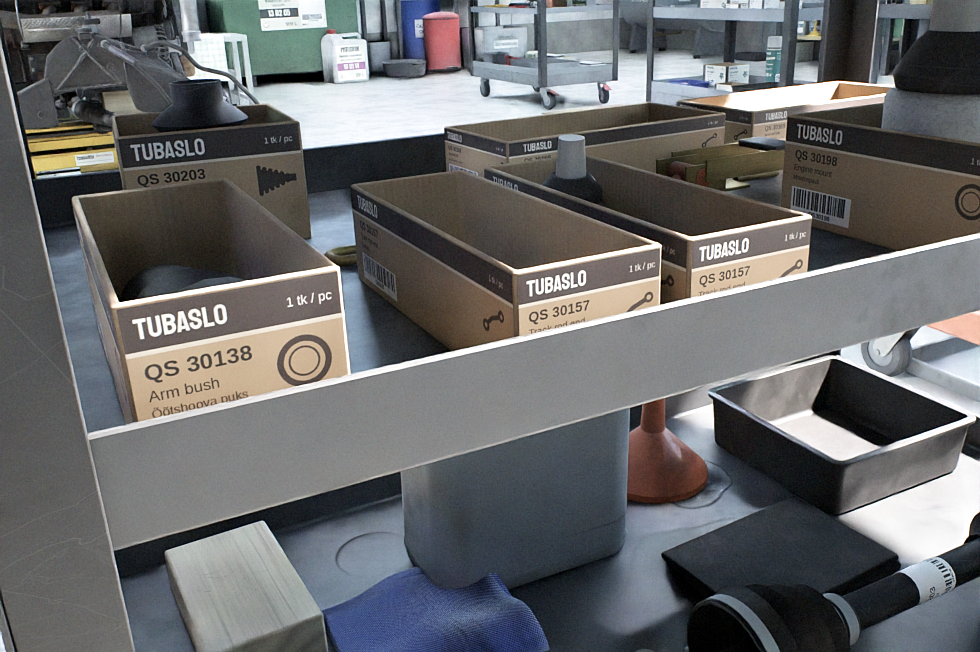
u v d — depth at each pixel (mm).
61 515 295
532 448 756
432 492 748
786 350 433
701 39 7753
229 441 317
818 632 625
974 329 1452
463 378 354
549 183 558
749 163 756
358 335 479
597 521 815
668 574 814
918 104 572
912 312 468
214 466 317
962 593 776
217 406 312
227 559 782
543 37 4939
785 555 805
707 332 406
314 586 816
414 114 5153
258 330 330
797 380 1074
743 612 613
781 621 607
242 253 493
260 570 766
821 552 807
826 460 866
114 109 3124
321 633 715
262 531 821
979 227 530
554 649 729
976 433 999
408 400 345
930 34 579
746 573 783
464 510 745
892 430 1030
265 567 770
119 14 2794
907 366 1619
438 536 760
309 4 6862
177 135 605
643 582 805
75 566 302
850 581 771
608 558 840
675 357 402
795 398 1080
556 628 752
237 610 718
